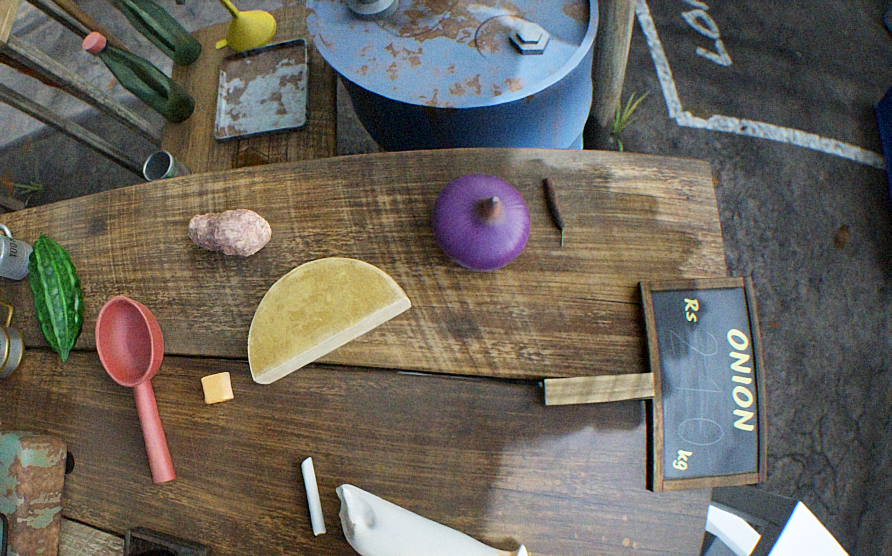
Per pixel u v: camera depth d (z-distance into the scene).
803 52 0.393
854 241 0.401
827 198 0.449
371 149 1.200
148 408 0.485
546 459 0.310
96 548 0.543
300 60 0.676
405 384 0.377
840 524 0.421
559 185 0.308
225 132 0.745
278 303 0.414
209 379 0.461
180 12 1.610
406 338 0.379
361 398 0.397
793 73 0.443
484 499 0.334
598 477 0.285
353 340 0.404
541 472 0.311
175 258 0.512
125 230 0.553
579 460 0.295
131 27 1.747
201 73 0.786
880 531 0.315
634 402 0.272
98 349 0.509
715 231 0.229
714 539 0.487
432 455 0.361
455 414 0.353
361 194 0.405
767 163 0.567
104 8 1.859
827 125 0.401
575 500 0.293
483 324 0.344
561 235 0.306
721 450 0.222
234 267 0.472
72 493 0.568
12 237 0.672
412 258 0.379
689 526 0.236
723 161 0.652
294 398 0.430
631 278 0.276
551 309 0.314
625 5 0.406
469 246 0.313
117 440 0.536
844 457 0.436
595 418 0.290
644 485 0.262
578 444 0.296
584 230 0.298
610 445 0.281
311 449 0.418
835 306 0.465
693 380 0.239
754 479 0.200
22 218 0.663
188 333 0.496
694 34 0.636
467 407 0.348
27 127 2.048
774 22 0.436
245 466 0.451
